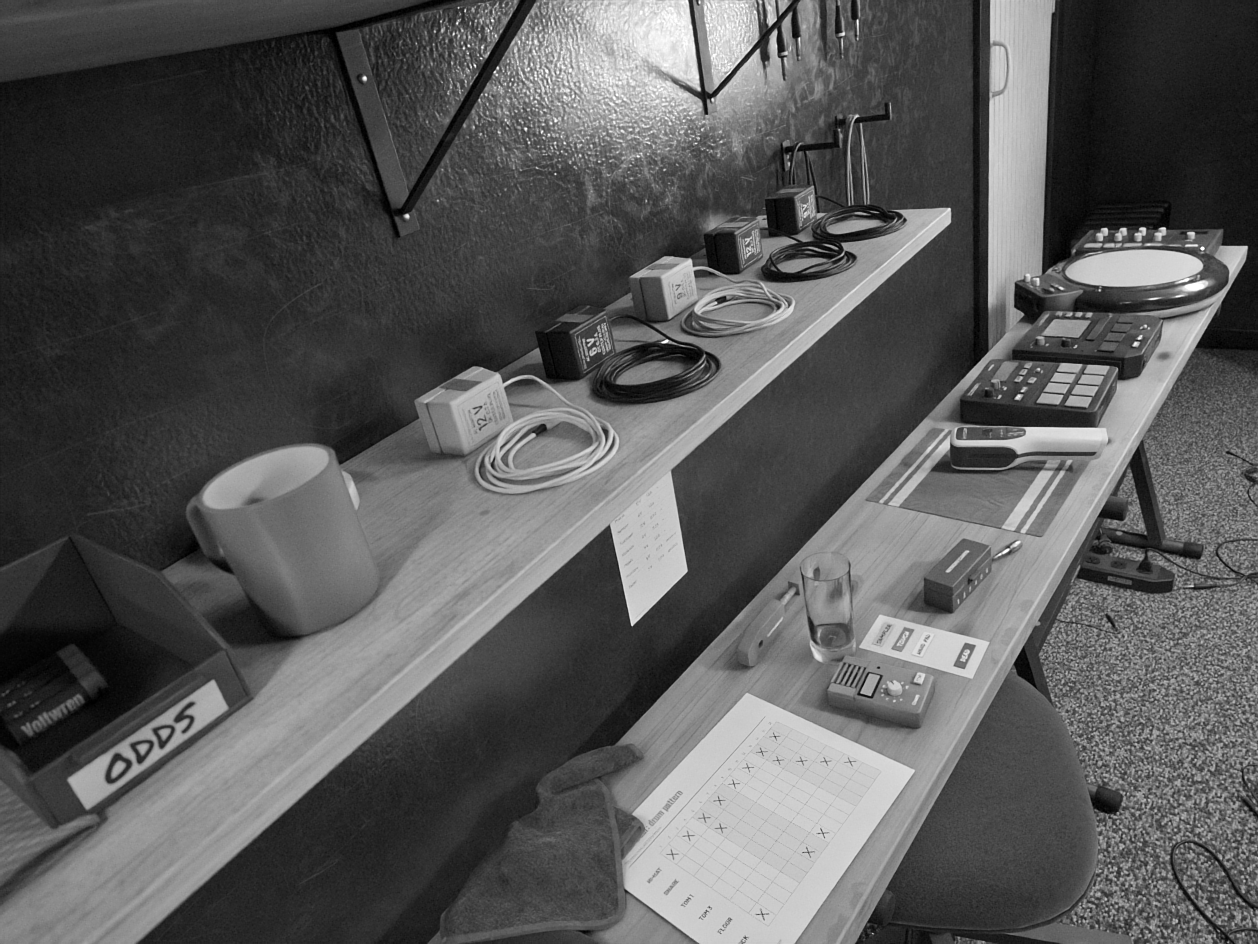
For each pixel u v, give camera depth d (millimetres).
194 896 699
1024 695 1248
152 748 439
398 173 753
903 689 966
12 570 520
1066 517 1224
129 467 613
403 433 784
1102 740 1710
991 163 2123
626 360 824
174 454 636
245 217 654
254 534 485
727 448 1285
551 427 725
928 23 1676
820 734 960
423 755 878
